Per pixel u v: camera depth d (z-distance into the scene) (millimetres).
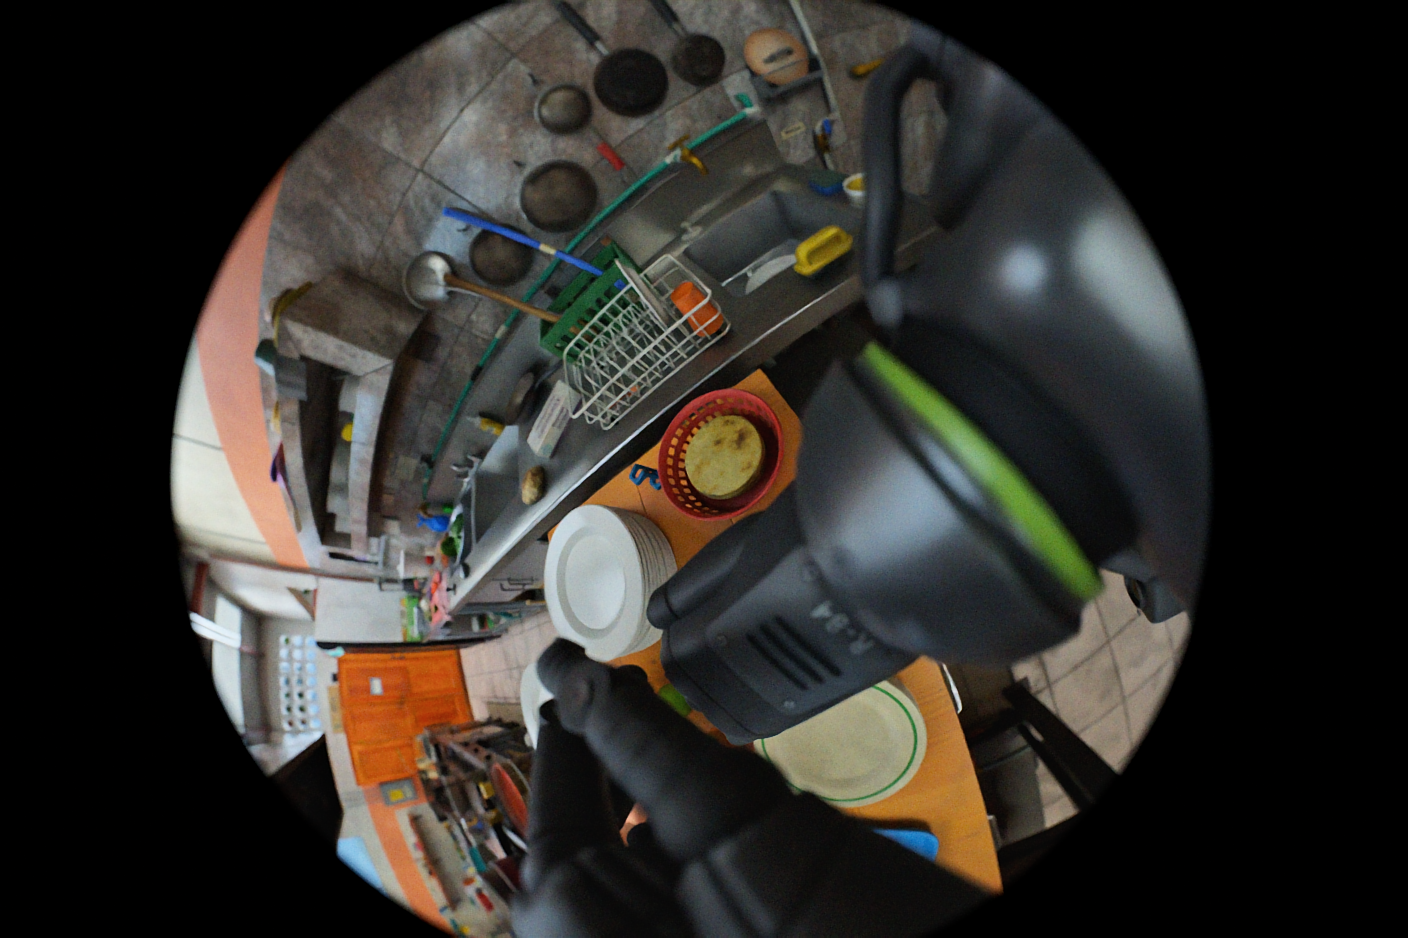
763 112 384
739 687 62
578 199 465
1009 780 324
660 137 419
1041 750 254
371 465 598
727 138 442
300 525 564
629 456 599
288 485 430
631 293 642
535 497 687
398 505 1130
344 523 742
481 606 1336
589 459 616
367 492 658
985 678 607
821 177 413
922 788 163
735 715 65
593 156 420
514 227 485
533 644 2069
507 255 514
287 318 186
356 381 441
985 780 382
